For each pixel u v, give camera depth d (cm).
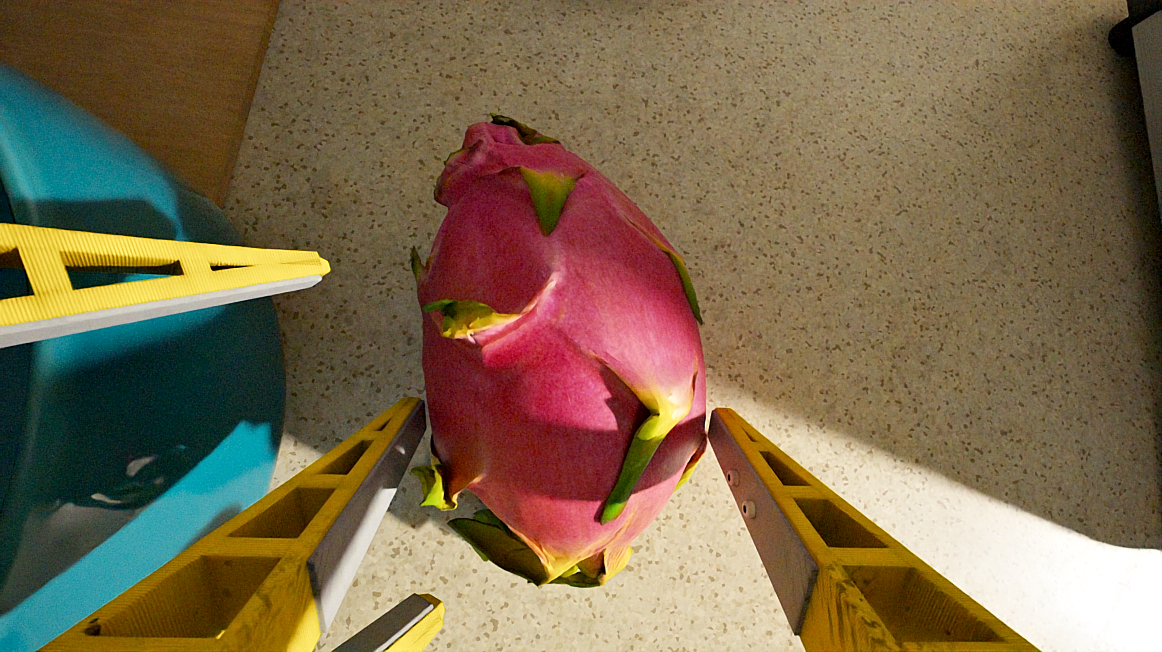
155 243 6.6
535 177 9.1
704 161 17.6
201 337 9.5
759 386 16.3
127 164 9.7
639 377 8.4
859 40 19.6
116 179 9.0
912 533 16.0
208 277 7.0
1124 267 19.1
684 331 9.6
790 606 7.1
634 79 17.9
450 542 14.2
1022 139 19.7
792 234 17.5
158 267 7.0
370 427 9.4
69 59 15.0
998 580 16.1
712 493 15.5
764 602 15.0
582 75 17.7
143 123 15.0
